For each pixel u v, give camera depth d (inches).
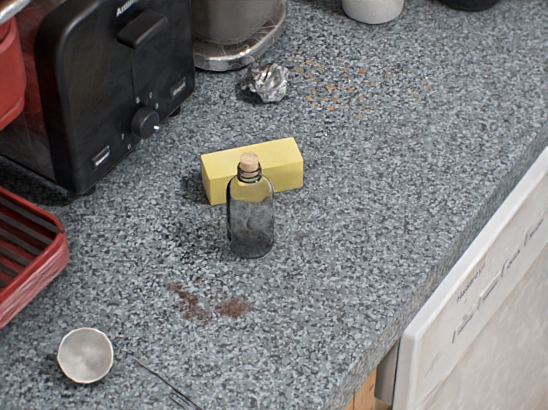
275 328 41.47
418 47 51.05
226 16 51.05
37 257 41.06
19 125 44.06
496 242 48.27
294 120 48.19
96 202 45.34
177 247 43.88
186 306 42.11
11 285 40.30
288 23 52.12
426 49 50.96
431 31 51.73
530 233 51.94
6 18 33.36
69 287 42.69
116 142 45.10
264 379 40.10
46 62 40.60
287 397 39.63
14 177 46.21
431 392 51.84
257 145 45.43
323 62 50.46
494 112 48.43
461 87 49.40
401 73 49.98
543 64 50.30
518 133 47.64
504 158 46.74
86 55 41.40
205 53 49.51
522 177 48.37
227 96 49.12
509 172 46.51
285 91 48.75
